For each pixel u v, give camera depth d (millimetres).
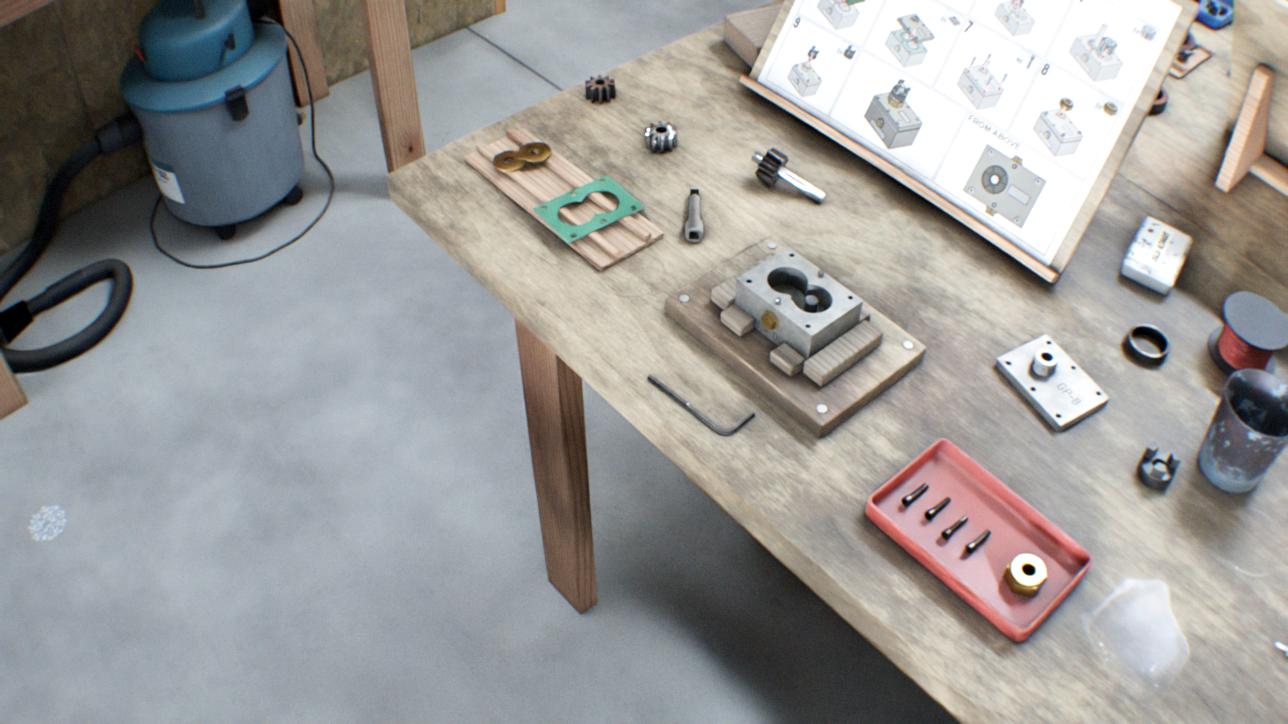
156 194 2561
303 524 1896
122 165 2545
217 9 2103
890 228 1113
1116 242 1104
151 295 2308
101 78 2364
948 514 867
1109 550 840
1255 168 1195
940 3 1113
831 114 1211
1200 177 1190
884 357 965
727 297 995
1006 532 853
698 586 1816
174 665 1689
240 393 2108
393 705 1659
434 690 1680
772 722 1642
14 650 1683
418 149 2470
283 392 2110
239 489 1946
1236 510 862
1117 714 739
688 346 1000
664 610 1785
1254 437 817
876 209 1134
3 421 2051
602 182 1163
